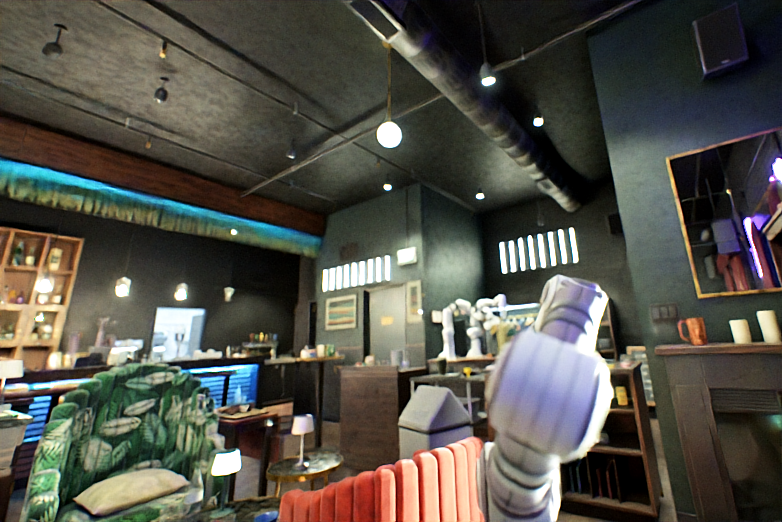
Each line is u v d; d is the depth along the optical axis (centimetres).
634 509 210.6
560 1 267.8
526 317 629.2
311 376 612.8
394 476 115.0
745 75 226.8
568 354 19.0
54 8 254.2
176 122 382.2
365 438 336.3
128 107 355.8
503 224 690.6
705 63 216.5
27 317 508.4
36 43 281.1
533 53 299.9
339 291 614.6
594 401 17.3
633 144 256.7
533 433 17.9
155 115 369.4
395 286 552.8
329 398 566.9
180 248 712.1
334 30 281.8
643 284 235.8
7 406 191.6
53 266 541.3
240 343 774.2
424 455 122.0
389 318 551.1
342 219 648.0
